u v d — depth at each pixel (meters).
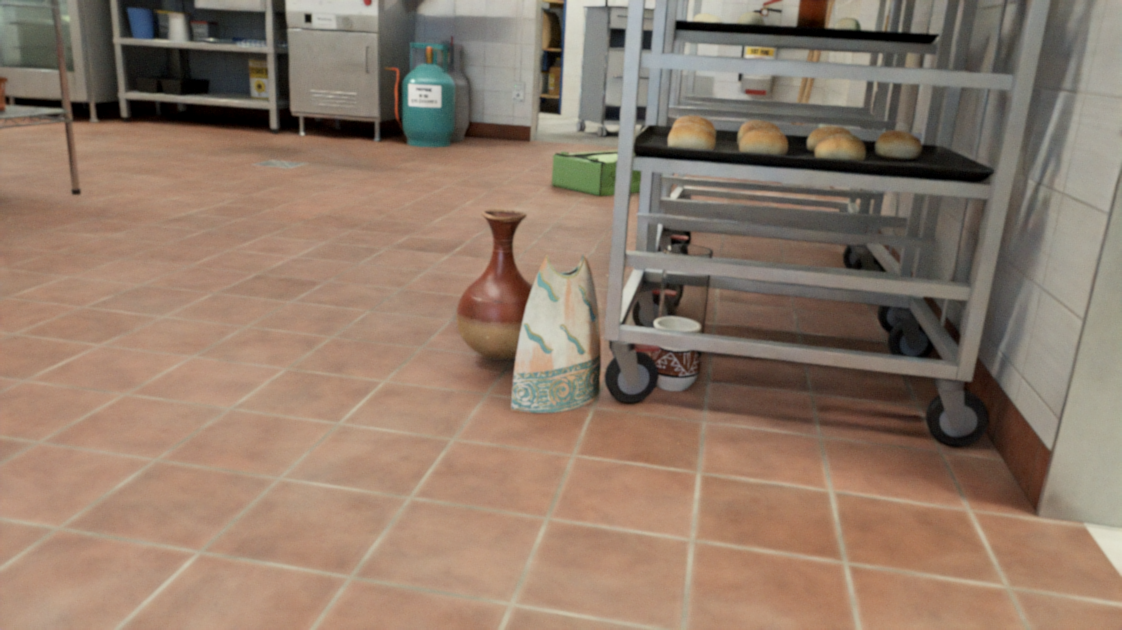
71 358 1.676
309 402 1.541
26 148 4.185
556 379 1.547
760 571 1.117
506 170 4.363
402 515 1.199
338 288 2.226
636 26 1.406
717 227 1.907
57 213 2.874
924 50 1.930
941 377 1.472
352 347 1.819
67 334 1.800
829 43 1.956
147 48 5.692
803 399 1.682
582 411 1.569
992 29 1.816
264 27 5.763
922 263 1.848
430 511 1.213
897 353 1.902
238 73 5.888
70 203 3.036
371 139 5.287
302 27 5.038
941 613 1.053
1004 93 1.687
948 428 1.500
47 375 1.592
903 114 2.674
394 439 1.420
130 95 5.359
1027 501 1.337
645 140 1.703
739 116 2.424
